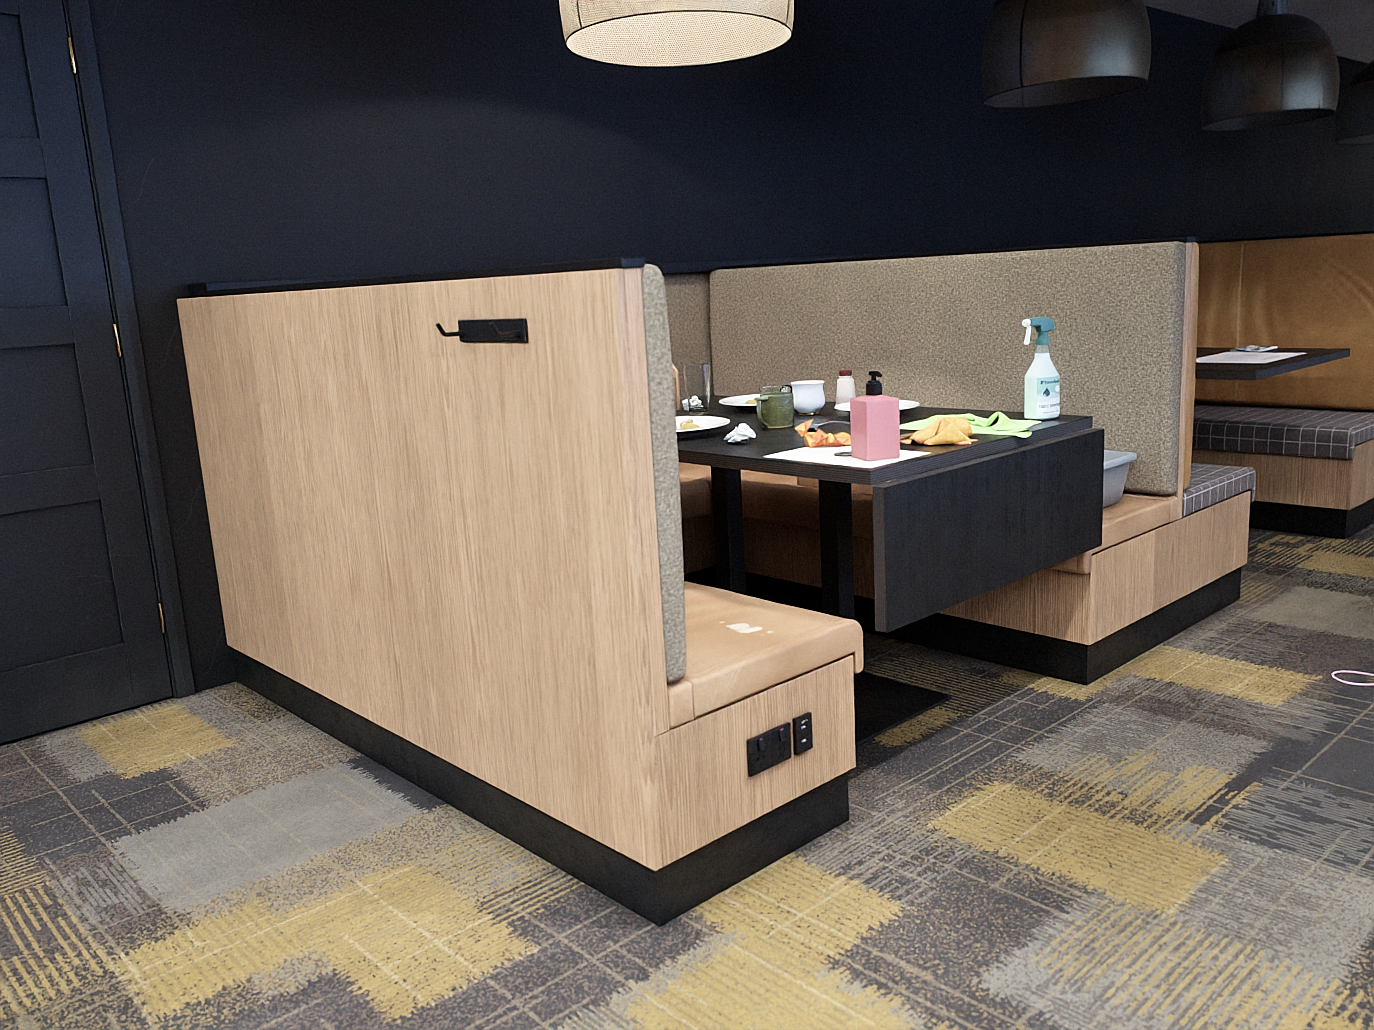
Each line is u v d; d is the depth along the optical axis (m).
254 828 2.458
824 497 2.866
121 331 3.078
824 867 2.168
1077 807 2.349
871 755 2.654
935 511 2.322
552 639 2.063
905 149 5.338
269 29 3.265
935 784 2.488
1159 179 7.122
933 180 5.515
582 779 2.074
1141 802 2.355
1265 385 4.864
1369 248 4.480
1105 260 3.207
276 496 2.898
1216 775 2.457
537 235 3.978
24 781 2.773
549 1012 1.781
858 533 3.442
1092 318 3.257
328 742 2.911
